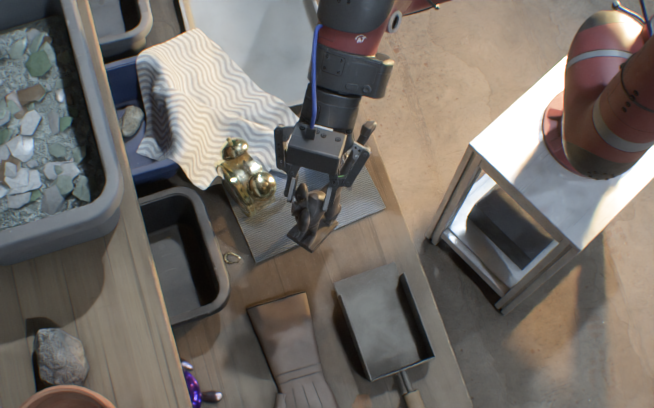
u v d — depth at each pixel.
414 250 1.378
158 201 1.291
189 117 1.344
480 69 2.400
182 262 1.362
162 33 1.511
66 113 0.908
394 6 1.021
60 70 0.926
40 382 0.883
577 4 2.482
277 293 1.350
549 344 2.131
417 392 1.261
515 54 2.419
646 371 2.110
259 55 1.496
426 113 2.349
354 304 1.327
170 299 1.340
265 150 1.419
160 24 1.517
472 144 1.604
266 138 1.422
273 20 1.521
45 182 0.877
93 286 0.921
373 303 1.329
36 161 0.881
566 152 1.269
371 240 1.383
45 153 0.886
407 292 1.313
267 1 1.535
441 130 2.332
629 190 1.577
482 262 2.054
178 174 1.417
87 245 0.937
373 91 1.023
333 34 0.994
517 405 2.077
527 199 1.569
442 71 2.396
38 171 0.879
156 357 0.895
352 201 1.402
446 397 1.297
